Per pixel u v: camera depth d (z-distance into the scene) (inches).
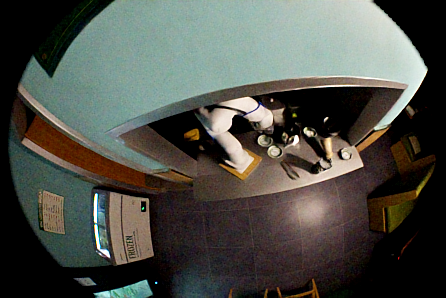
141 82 7.25
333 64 6.33
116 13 1.99
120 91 7.40
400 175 30.25
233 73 7.79
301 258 34.29
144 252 42.22
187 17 3.78
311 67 7.01
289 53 6.17
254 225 51.44
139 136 16.48
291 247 39.88
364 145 24.57
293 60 6.66
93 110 8.14
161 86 8.00
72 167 25.08
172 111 10.40
